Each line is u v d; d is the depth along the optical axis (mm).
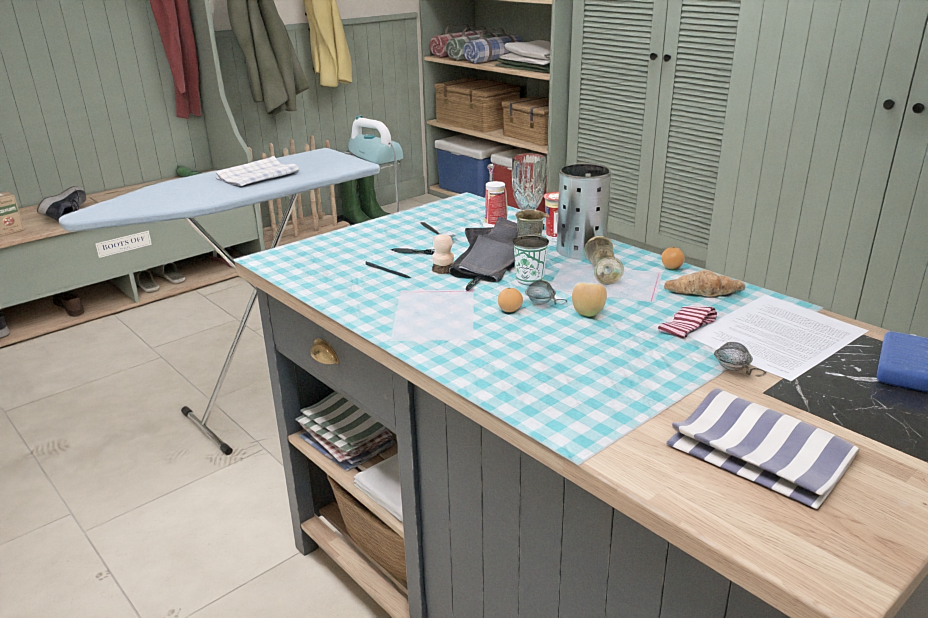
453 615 1671
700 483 1086
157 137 3946
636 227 4133
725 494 1064
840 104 2771
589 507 1206
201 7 3704
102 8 3596
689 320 1502
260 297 1884
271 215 4209
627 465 1124
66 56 3560
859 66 2686
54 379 3143
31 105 3530
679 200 3893
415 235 1986
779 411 1243
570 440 1179
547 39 4637
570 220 1790
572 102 4196
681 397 1282
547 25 4604
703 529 1004
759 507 1040
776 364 1374
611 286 1683
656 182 3947
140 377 3146
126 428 2823
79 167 3747
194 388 3062
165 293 3804
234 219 3915
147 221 2277
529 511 1332
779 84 2912
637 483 1088
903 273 2790
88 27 3583
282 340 1871
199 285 3904
